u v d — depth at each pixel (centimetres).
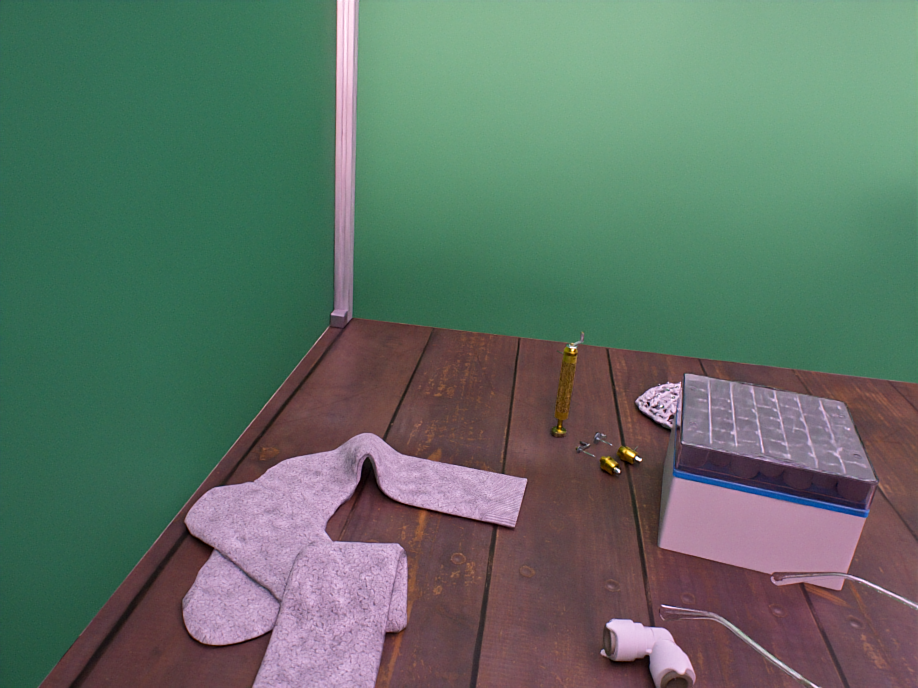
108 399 44.6
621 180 85.9
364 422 71.3
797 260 86.9
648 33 79.6
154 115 46.0
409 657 44.9
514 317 93.9
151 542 52.3
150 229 47.1
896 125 80.1
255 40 60.0
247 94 59.7
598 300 91.7
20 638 38.9
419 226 90.9
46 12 35.2
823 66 78.8
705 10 78.1
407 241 91.8
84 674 42.0
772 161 83.0
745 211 85.5
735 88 80.7
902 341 89.0
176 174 49.6
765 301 89.2
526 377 83.7
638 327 92.4
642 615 49.8
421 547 54.6
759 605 51.6
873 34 77.1
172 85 47.7
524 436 71.2
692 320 91.2
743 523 54.0
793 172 83.2
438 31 82.2
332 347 87.4
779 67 79.3
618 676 44.8
